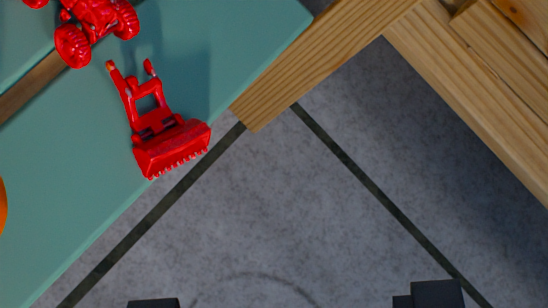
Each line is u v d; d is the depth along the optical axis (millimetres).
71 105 538
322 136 1440
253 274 1357
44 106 533
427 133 1498
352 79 1478
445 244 1464
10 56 534
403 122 1489
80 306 1272
